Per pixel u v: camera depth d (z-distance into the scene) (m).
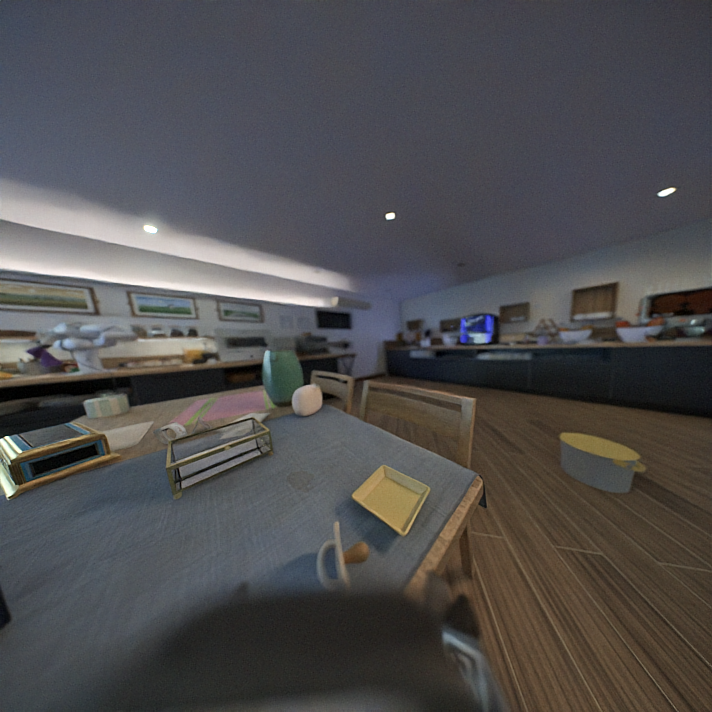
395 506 0.244
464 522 0.231
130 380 1.390
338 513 0.241
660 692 0.386
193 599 0.164
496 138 0.967
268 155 1.000
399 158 1.048
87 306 1.620
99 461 0.373
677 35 0.657
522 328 2.912
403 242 1.923
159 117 0.819
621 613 0.498
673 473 0.979
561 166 1.143
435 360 3.379
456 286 3.561
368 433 0.452
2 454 0.331
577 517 0.766
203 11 0.569
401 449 0.376
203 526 0.232
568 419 1.667
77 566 0.194
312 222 1.552
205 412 0.673
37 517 0.257
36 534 0.232
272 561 0.191
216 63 0.673
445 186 1.252
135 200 1.251
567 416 1.731
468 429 0.501
